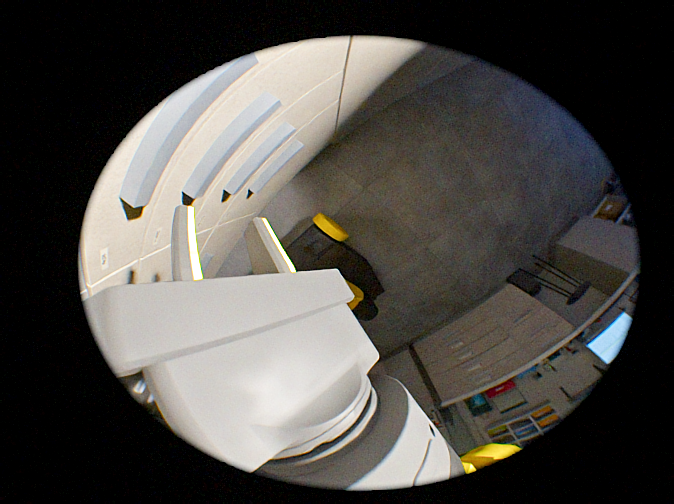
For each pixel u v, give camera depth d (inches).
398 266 44.35
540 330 36.54
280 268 3.17
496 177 33.27
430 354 57.85
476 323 54.15
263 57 2.59
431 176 31.71
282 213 31.54
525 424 25.79
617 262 25.98
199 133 4.33
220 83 2.35
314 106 8.92
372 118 23.44
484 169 31.78
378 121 23.91
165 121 2.40
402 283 48.34
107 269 4.20
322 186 29.92
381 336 64.50
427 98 21.44
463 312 63.16
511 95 19.92
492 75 16.96
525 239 47.56
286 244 35.55
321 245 26.95
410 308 56.31
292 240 35.27
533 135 26.43
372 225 36.44
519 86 17.96
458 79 18.45
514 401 37.22
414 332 67.53
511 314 46.85
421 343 64.13
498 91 19.59
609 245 29.75
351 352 2.56
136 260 6.31
